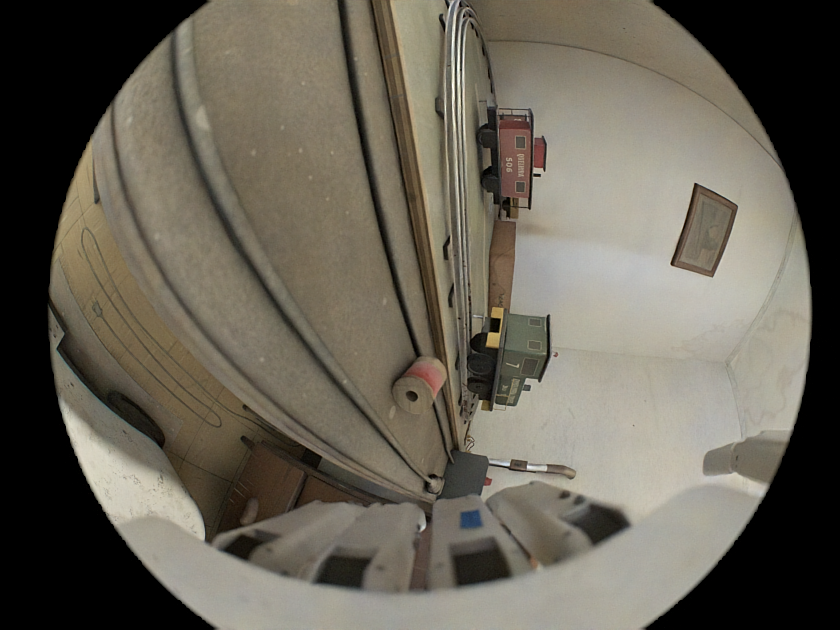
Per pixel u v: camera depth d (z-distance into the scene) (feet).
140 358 1.026
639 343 3.286
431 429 0.840
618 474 2.234
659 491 1.787
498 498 0.198
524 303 3.546
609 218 2.267
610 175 1.937
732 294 1.873
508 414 3.274
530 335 0.785
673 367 3.066
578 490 2.268
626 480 2.128
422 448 0.754
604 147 1.761
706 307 2.287
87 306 0.468
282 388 0.217
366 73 0.241
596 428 2.810
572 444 2.746
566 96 1.549
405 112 0.322
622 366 3.399
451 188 0.512
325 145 0.222
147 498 0.326
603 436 2.694
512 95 1.736
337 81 0.200
